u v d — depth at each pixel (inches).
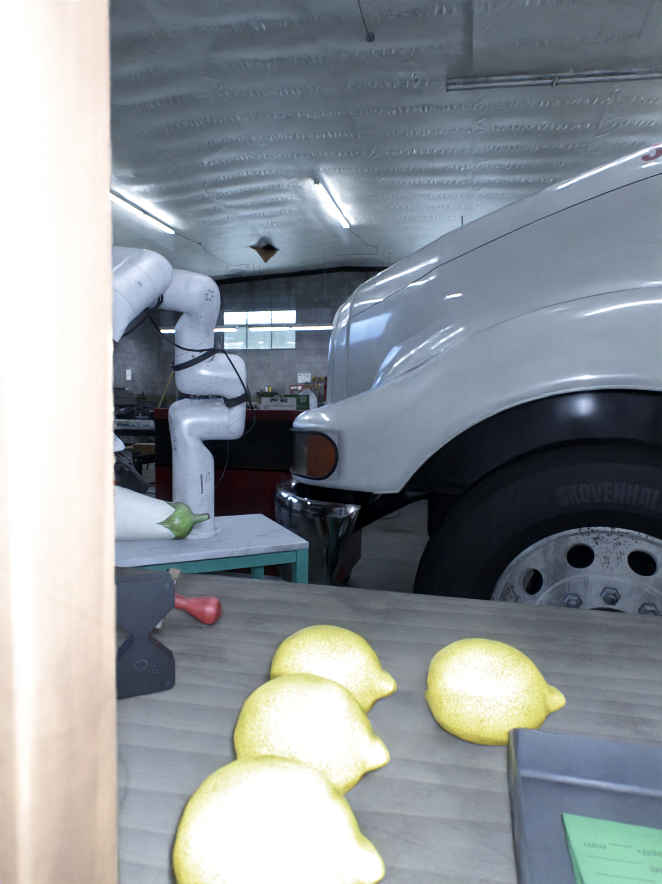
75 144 6.06
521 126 296.13
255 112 301.86
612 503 54.56
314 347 651.48
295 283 652.72
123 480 31.34
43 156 5.62
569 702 19.14
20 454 5.47
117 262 39.82
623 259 59.30
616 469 54.36
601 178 62.18
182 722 17.63
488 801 14.27
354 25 225.09
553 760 14.93
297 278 651.86
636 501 53.67
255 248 546.81
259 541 48.95
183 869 10.10
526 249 66.05
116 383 621.38
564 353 54.93
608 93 260.07
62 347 5.95
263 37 236.61
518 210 68.61
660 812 13.74
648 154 59.97
